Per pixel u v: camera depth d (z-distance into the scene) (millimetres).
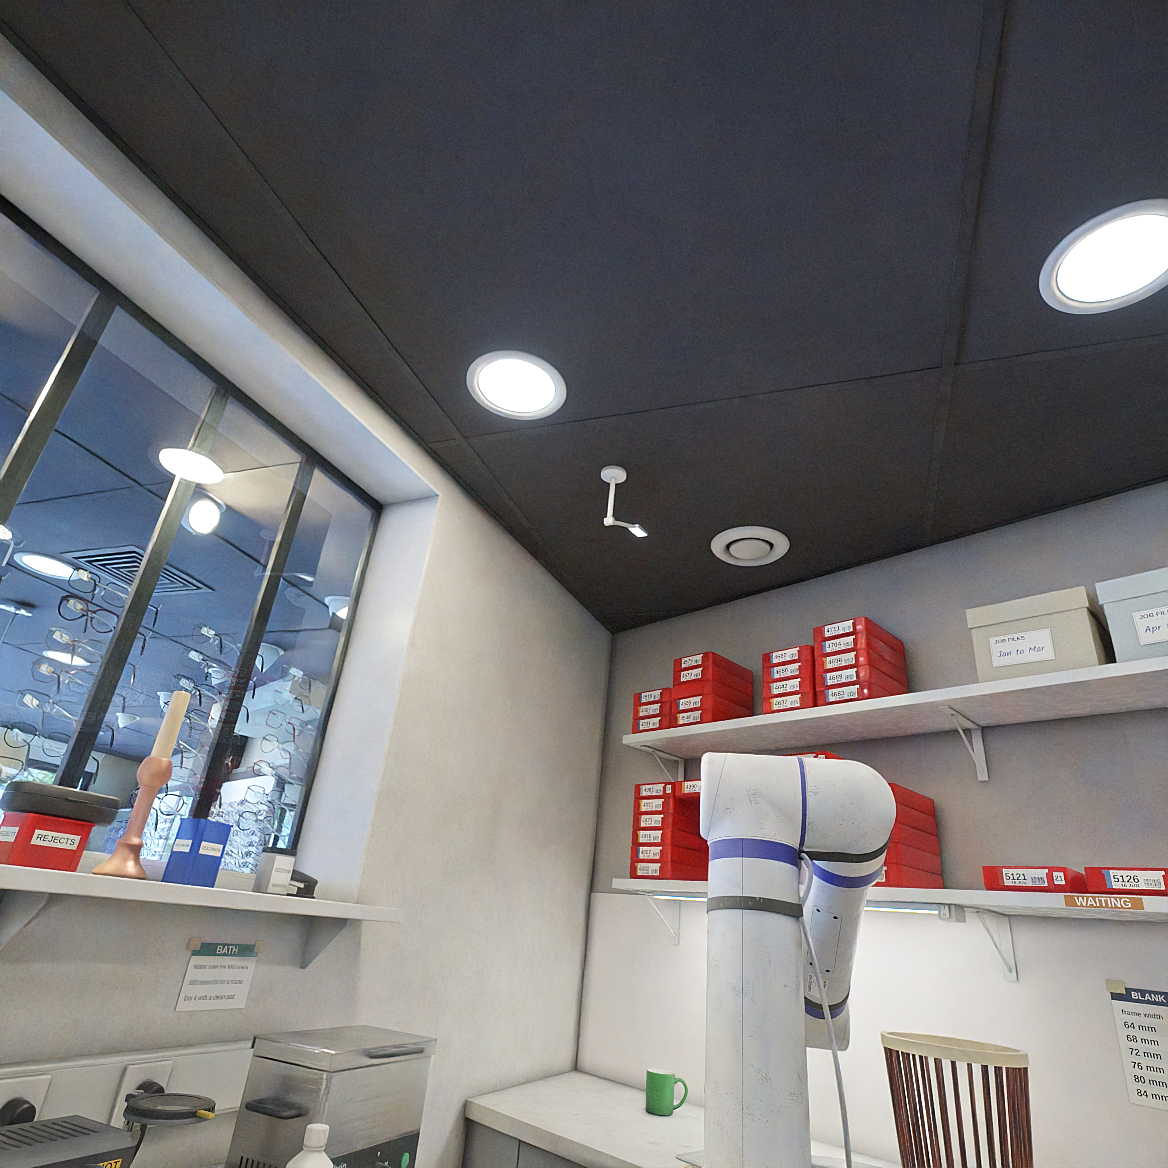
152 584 1481
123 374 1871
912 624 2197
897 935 1902
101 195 1278
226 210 1393
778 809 1061
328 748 1838
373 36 1091
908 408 1707
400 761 1814
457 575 2126
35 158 1224
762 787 1074
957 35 1018
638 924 2495
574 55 1088
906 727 2015
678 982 2305
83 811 1151
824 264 1374
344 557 2726
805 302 1459
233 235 1444
